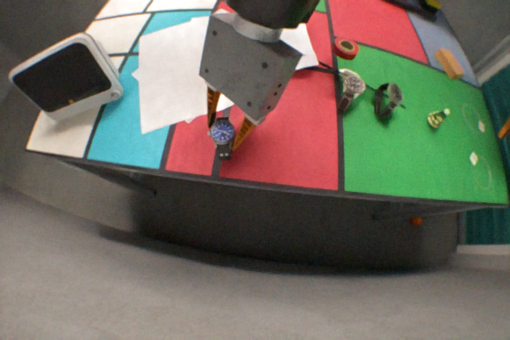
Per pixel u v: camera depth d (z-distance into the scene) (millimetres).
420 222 993
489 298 310
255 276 626
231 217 1036
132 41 431
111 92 353
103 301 230
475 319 229
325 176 351
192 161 348
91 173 556
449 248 1016
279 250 999
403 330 252
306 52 412
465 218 1010
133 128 361
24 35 998
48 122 358
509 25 558
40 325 119
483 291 372
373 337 242
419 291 480
